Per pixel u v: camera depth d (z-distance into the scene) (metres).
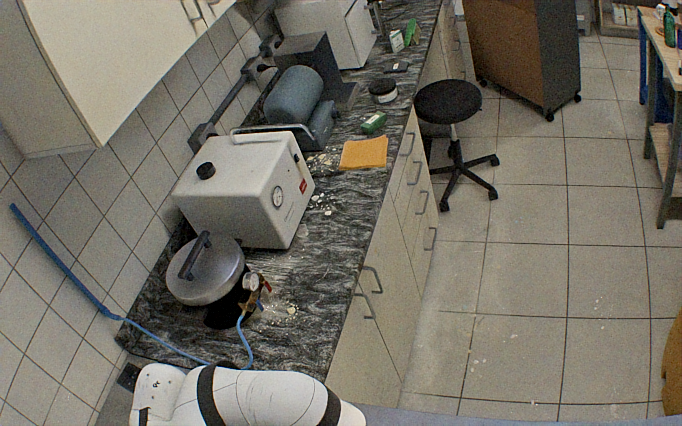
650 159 2.376
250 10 1.881
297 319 1.268
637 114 2.639
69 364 1.137
